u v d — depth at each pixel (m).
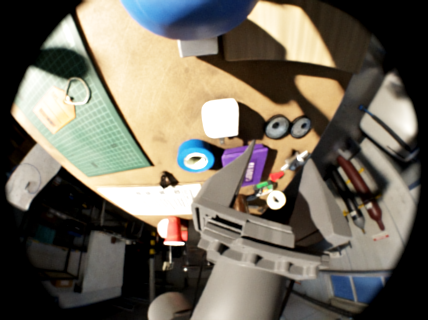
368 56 0.382
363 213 1.199
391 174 0.742
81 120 0.112
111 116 0.123
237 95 0.132
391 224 0.657
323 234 0.055
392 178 0.726
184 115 0.147
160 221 0.526
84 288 0.976
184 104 0.135
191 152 0.174
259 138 0.190
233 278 0.055
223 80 0.117
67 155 0.150
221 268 0.066
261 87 0.124
